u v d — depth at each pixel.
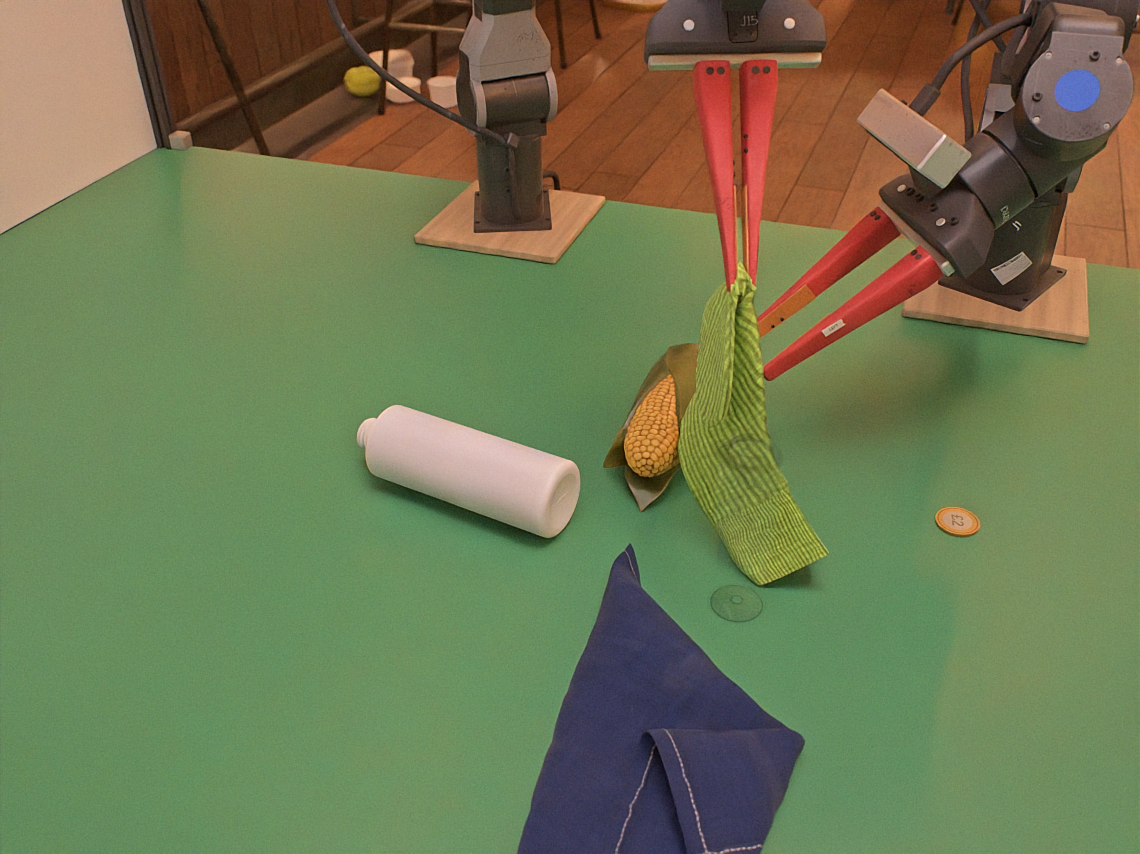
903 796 0.548
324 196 1.184
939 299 0.951
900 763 0.565
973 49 0.665
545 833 0.522
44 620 0.661
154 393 0.867
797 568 0.661
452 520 0.732
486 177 1.065
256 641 0.644
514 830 0.536
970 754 0.569
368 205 1.162
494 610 0.661
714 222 1.111
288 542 0.716
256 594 0.677
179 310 0.979
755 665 0.621
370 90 3.593
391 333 0.938
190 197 1.188
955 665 0.619
